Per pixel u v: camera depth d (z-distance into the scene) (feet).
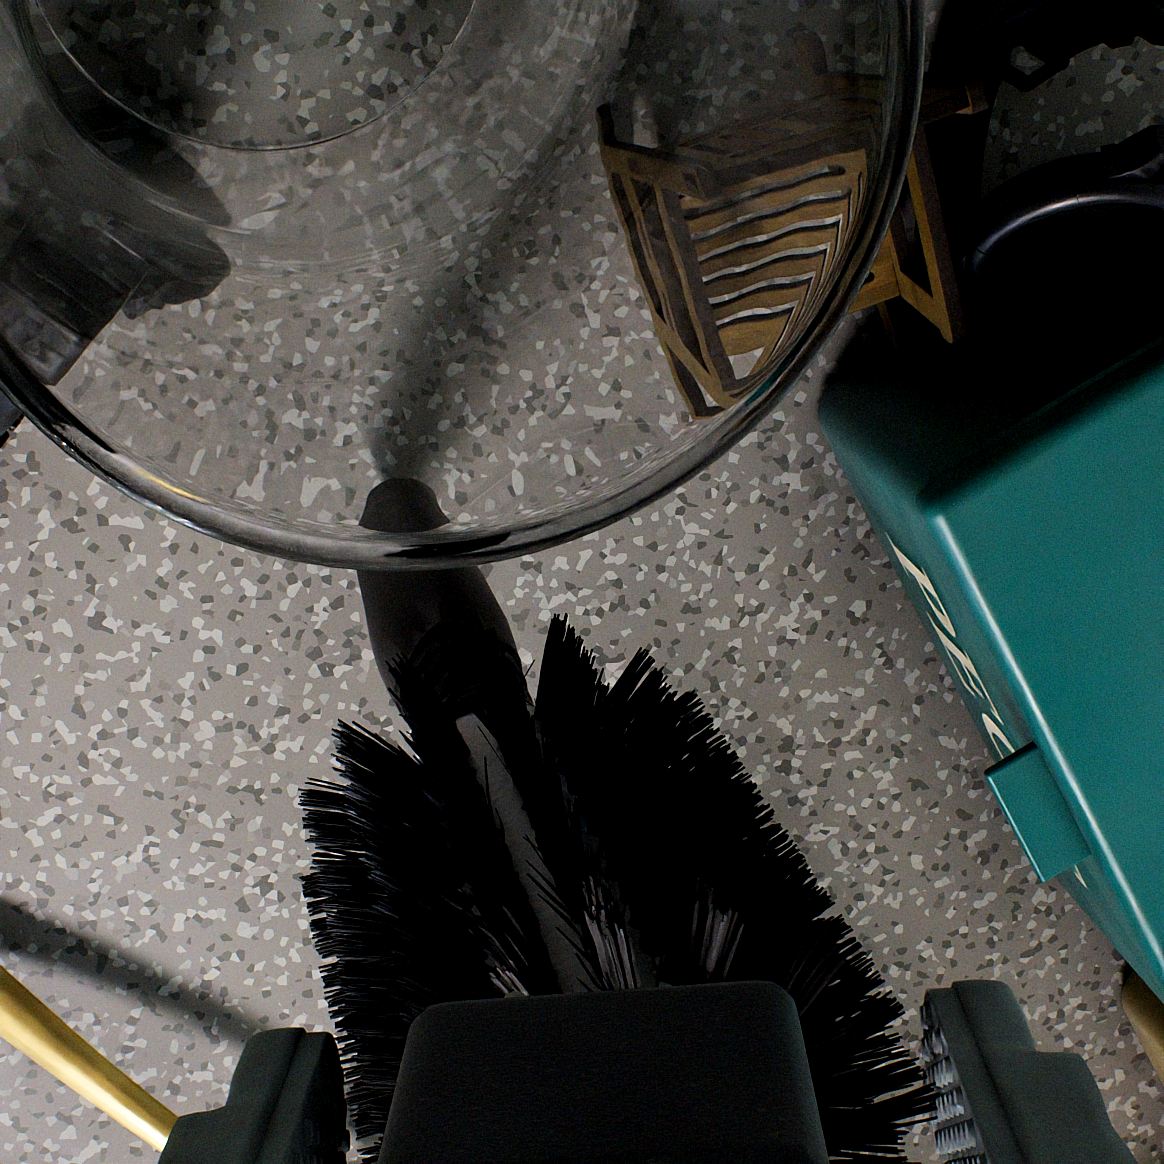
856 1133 0.862
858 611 1.689
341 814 1.091
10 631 1.545
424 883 0.972
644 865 0.912
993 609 1.413
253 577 1.571
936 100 1.232
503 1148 0.510
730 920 0.903
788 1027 0.572
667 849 0.914
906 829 1.768
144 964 1.659
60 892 1.623
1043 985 1.852
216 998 1.682
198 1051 1.695
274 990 1.691
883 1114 0.866
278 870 1.656
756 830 0.932
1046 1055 0.815
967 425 1.447
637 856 0.934
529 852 0.987
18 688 1.561
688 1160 0.499
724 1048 0.557
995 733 1.638
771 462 1.630
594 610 1.639
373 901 1.009
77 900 1.628
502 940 0.844
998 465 1.382
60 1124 1.690
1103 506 1.404
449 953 0.917
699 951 0.858
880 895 1.784
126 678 1.577
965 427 1.446
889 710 1.726
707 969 0.836
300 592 1.583
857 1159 0.897
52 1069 1.605
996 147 1.583
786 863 0.975
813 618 1.683
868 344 1.614
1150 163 1.330
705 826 0.955
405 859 0.993
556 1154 0.505
